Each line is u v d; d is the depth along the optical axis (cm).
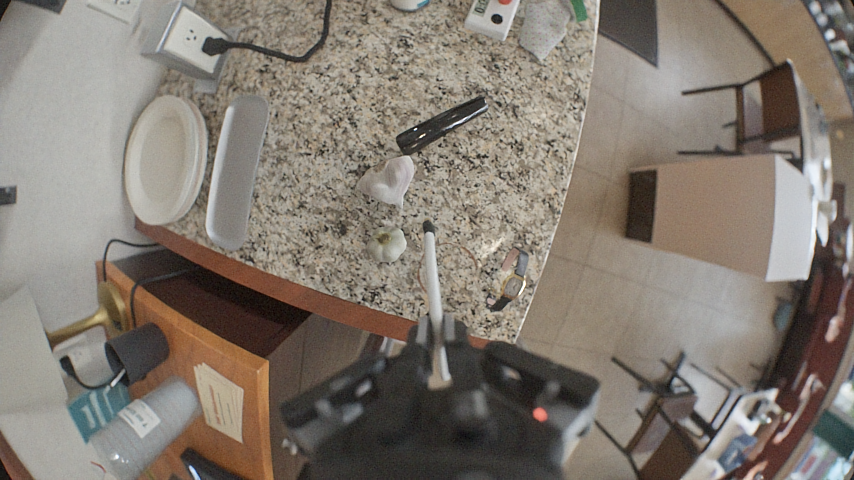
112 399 26.2
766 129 57.1
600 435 145.9
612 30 110.1
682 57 109.0
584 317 133.0
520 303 38.0
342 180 36.1
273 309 45.6
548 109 34.1
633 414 143.5
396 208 36.5
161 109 30.0
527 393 10.3
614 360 133.7
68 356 18.5
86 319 21.5
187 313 33.0
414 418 8.5
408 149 32.7
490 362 12.0
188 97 34.2
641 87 114.6
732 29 98.2
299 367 47.6
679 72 111.0
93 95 19.1
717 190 64.0
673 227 88.5
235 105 34.0
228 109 33.5
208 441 31.7
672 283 129.7
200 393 29.2
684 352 136.5
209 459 32.7
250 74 33.9
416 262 37.4
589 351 135.9
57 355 15.8
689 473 67.1
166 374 29.9
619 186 123.1
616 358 136.6
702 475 68.8
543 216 36.2
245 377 28.8
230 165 35.7
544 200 35.9
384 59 33.6
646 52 110.1
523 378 10.4
